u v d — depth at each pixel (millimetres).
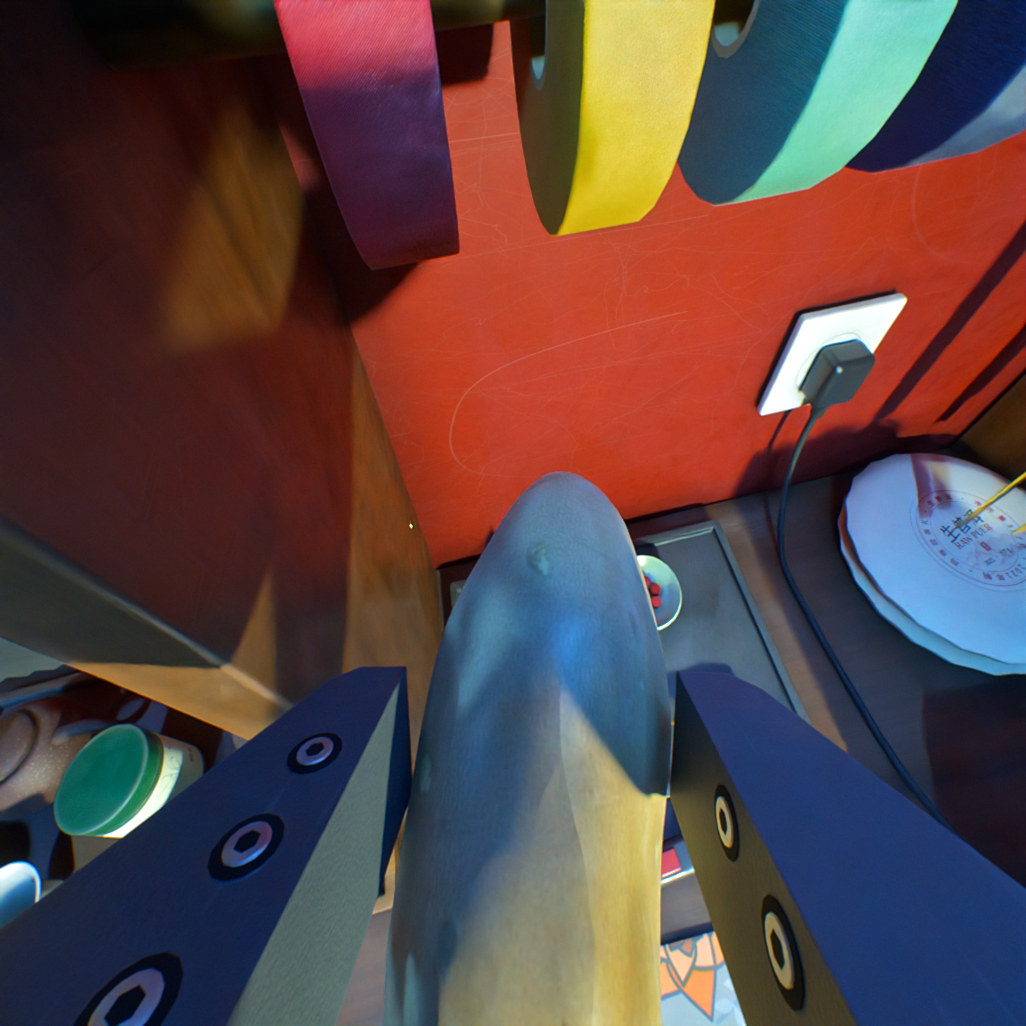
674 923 327
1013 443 460
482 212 239
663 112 86
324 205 222
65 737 367
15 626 74
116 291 85
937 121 112
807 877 51
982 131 110
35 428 66
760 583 452
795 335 335
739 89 110
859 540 425
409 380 307
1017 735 375
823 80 88
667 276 289
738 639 418
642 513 493
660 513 500
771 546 472
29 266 69
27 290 68
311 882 55
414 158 83
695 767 79
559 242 259
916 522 420
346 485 209
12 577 66
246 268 140
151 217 99
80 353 75
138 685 97
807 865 53
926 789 359
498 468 391
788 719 76
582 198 99
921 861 53
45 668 141
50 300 72
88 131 85
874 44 85
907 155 120
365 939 333
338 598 176
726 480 480
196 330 108
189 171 117
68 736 367
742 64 108
